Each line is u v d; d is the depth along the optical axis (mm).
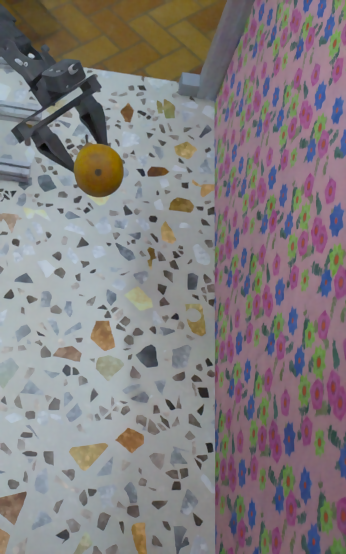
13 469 1004
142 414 1061
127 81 1492
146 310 1167
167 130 1412
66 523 964
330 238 722
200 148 1388
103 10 2682
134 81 1493
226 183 1236
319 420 677
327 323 695
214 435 1047
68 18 2643
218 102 1423
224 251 1170
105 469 1010
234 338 1024
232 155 1224
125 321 1153
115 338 1134
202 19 2677
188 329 1149
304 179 831
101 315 1157
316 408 689
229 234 1155
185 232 1265
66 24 2622
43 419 1049
